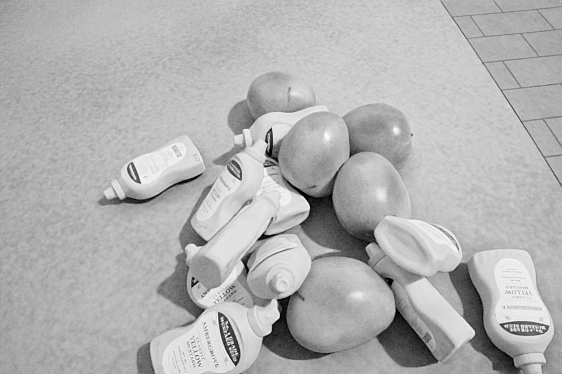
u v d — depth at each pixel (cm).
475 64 97.1
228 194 66.3
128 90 99.1
